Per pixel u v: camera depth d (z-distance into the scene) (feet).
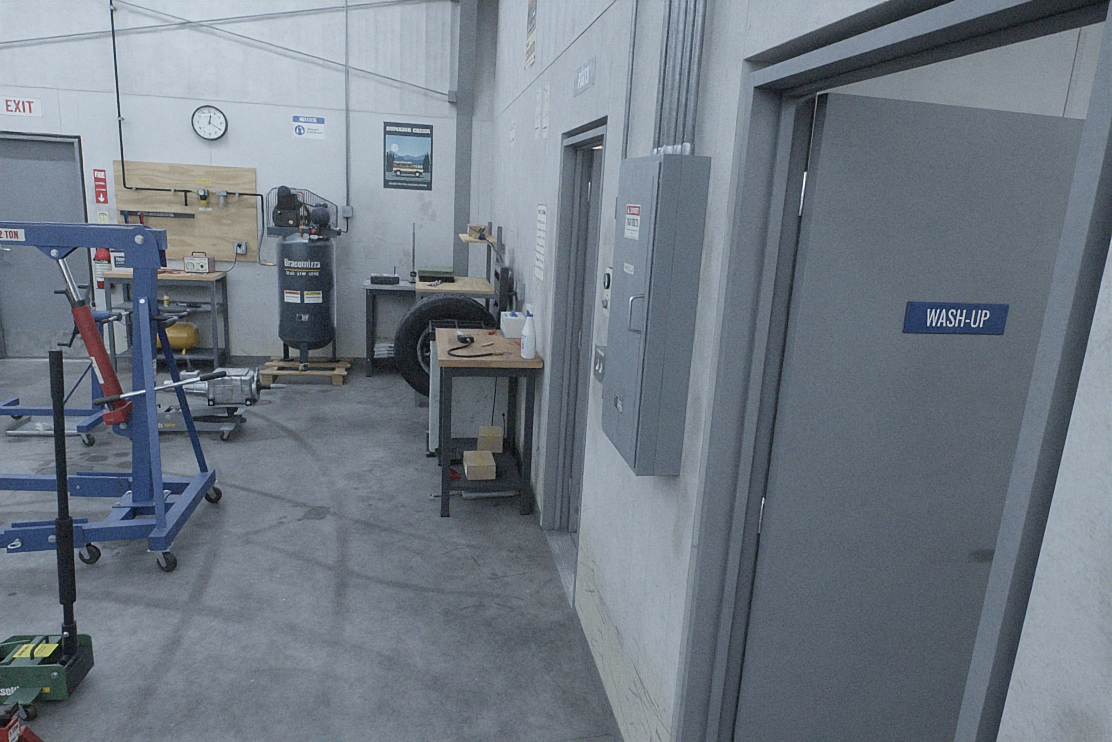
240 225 22.036
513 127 17.480
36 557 10.868
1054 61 6.403
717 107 5.332
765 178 4.945
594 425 8.977
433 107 22.320
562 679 8.832
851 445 5.425
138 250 10.632
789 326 5.194
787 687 5.842
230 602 10.023
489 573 11.207
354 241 22.813
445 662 9.022
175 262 21.997
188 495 11.893
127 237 10.564
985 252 5.284
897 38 3.323
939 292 5.278
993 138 5.078
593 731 7.994
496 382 15.684
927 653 6.089
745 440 5.348
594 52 9.235
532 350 12.618
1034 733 2.515
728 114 5.138
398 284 22.032
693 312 5.690
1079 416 2.363
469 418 15.943
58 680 7.756
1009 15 2.781
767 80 4.586
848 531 5.607
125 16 20.264
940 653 6.122
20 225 10.300
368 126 22.099
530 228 14.534
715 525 5.517
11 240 10.324
